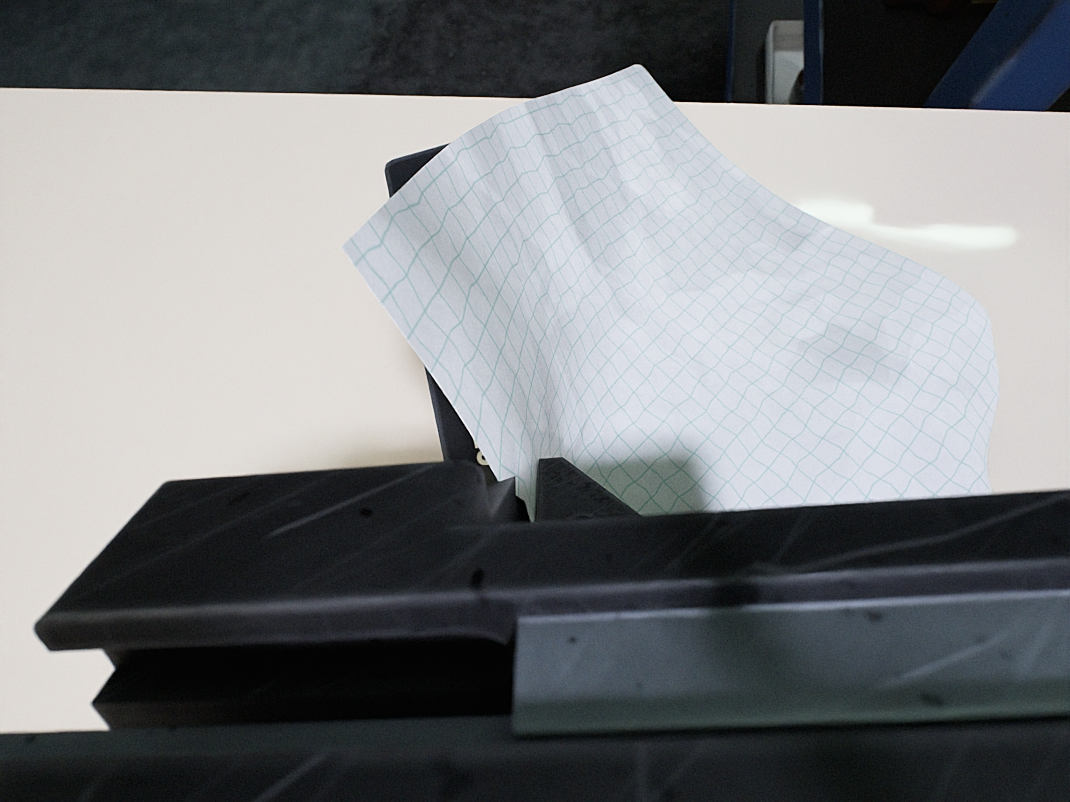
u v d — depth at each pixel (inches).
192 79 45.68
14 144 8.44
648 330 5.55
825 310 6.01
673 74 41.22
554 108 5.41
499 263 3.86
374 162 7.71
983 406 5.34
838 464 5.23
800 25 33.16
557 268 4.80
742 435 5.32
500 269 3.85
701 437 5.26
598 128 5.93
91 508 6.78
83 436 7.05
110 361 7.29
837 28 18.57
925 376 5.40
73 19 48.89
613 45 42.44
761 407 5.44
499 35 43.76
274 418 6.86
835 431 5.34
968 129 6.97
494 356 3.43
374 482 2.04
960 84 9.36
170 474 6.80
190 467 6.80
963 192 6.75
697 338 5.71
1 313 7.66
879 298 6.02
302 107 8.08
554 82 42.07
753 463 5.25
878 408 5.35
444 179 3.51
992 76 8.56
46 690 6.26
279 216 7.63
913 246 6.64
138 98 8.44
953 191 6.77
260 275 7.41
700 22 42.22
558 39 43.10
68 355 7.38
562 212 5.05
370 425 6.71
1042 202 6.63
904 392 5.37
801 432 5.37
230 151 8.00
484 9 44.60
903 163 6.93
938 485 5.01
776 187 7.01
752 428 5.36
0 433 7.17
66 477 6.92
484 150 4.11
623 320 5.45
